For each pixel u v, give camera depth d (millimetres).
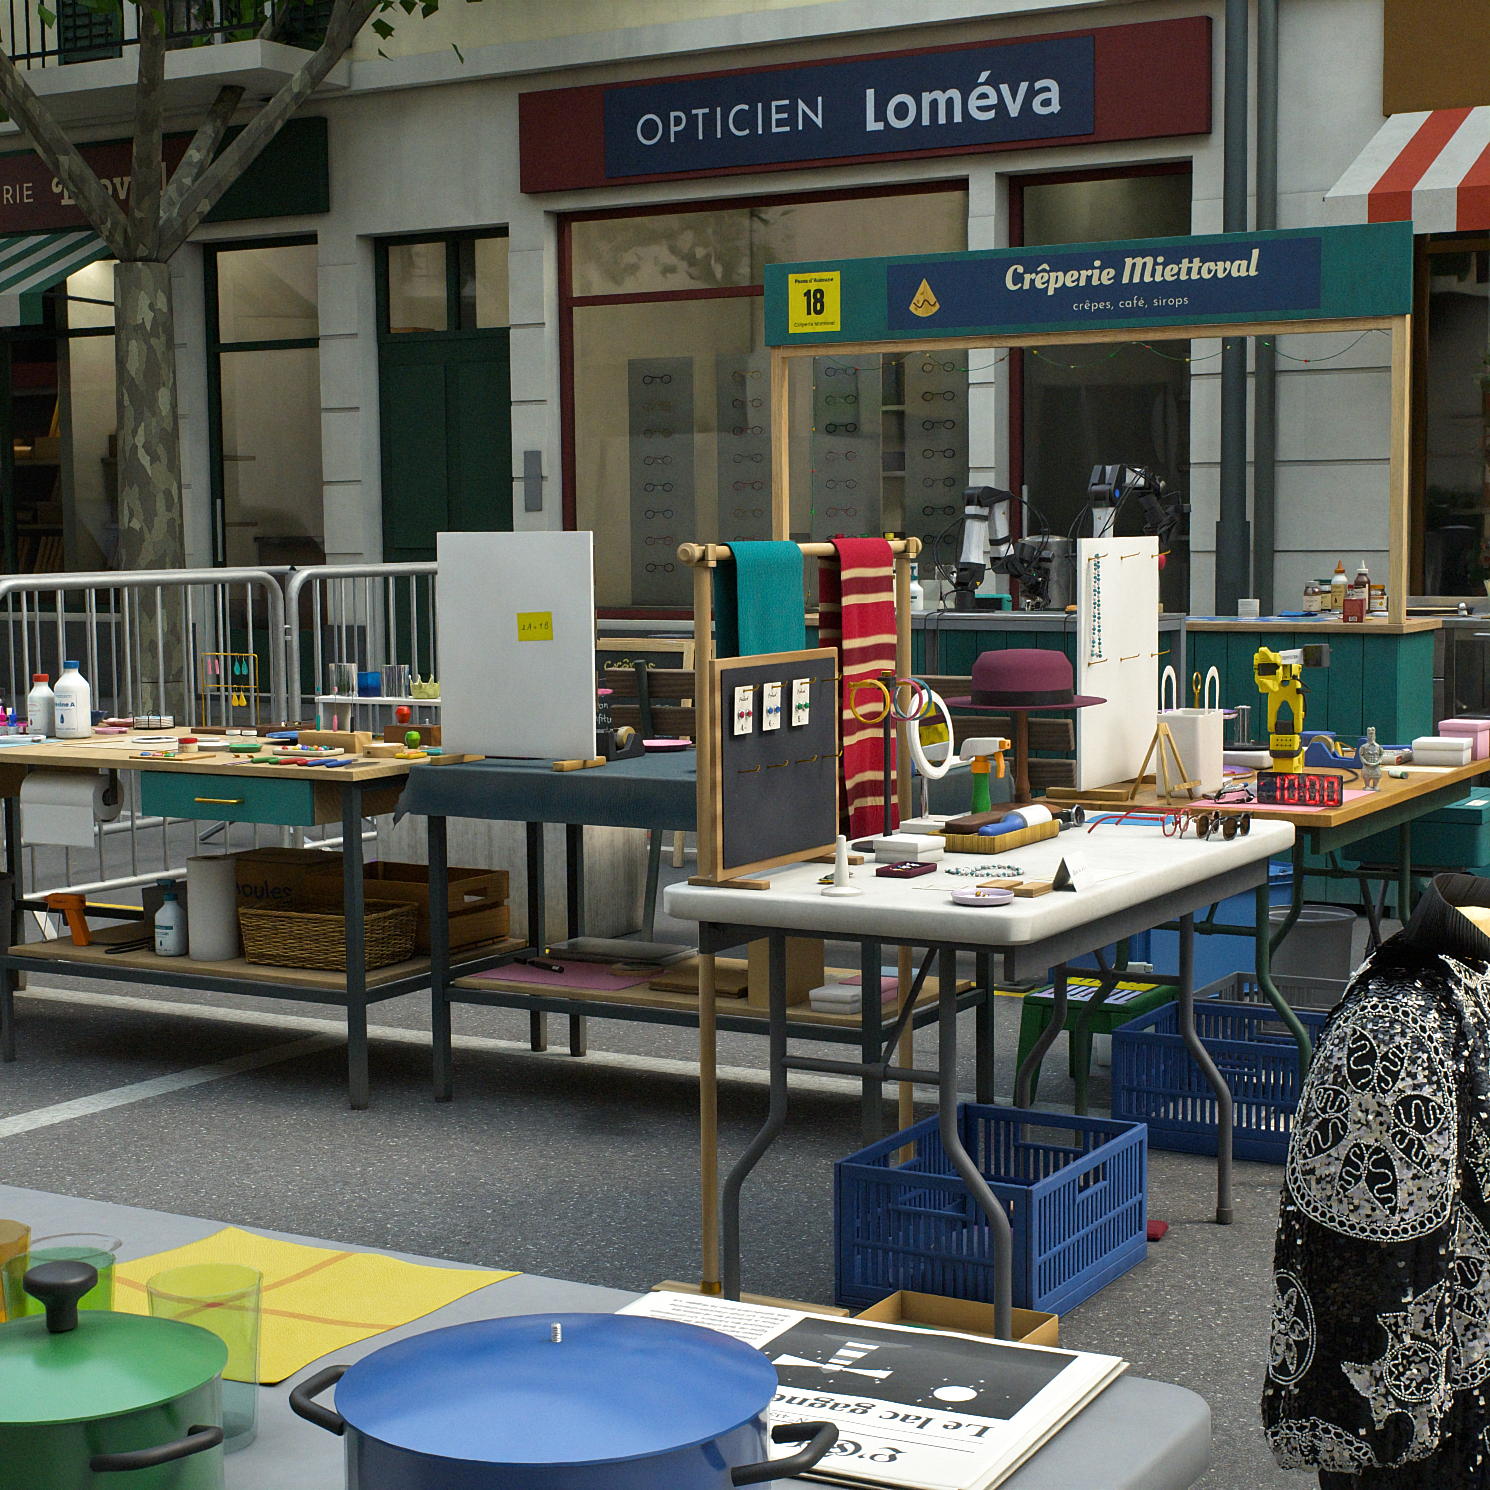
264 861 6129
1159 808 4426
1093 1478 1391
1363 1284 2503
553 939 7588
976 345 8439
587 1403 1131
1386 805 4899
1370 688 7877
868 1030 5006
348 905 5453
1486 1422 2587
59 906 6052
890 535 8947
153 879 7679
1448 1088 2489
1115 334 8191
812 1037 5077
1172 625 7917
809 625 8837
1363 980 2560
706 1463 1127
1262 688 4556
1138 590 5073
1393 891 7897
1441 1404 2506
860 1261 4149
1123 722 5030
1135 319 8138
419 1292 1737
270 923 5704
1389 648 7836
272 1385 1555
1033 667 4517
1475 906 2801
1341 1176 2508
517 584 5420
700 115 14193
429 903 5526
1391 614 7819
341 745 5815
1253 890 6673
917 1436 1431
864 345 8647
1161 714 4931
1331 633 7924
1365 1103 2497
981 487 8215
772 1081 3790
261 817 5536
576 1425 1116
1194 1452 1479
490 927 5978
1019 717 4609
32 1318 1346
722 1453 1135
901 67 13551
